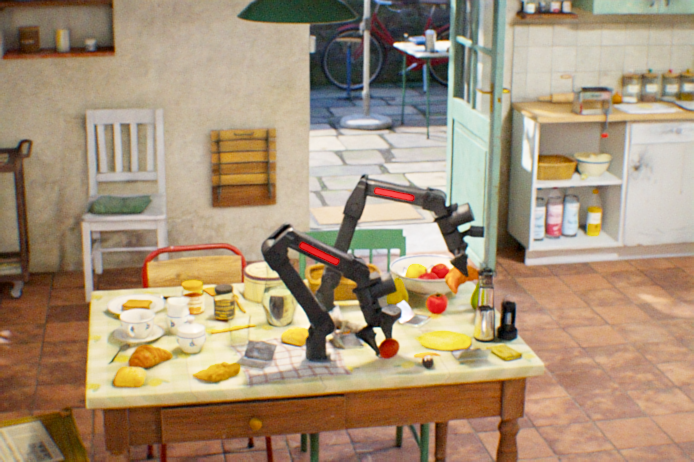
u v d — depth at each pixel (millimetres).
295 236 3210
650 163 6482
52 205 6327
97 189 6348
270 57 6326
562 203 6876
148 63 6209
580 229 6858
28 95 6133
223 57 6276
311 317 3288
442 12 12275
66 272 6412
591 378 5091
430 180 8404
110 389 3149
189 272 4196
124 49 6163
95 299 3821
